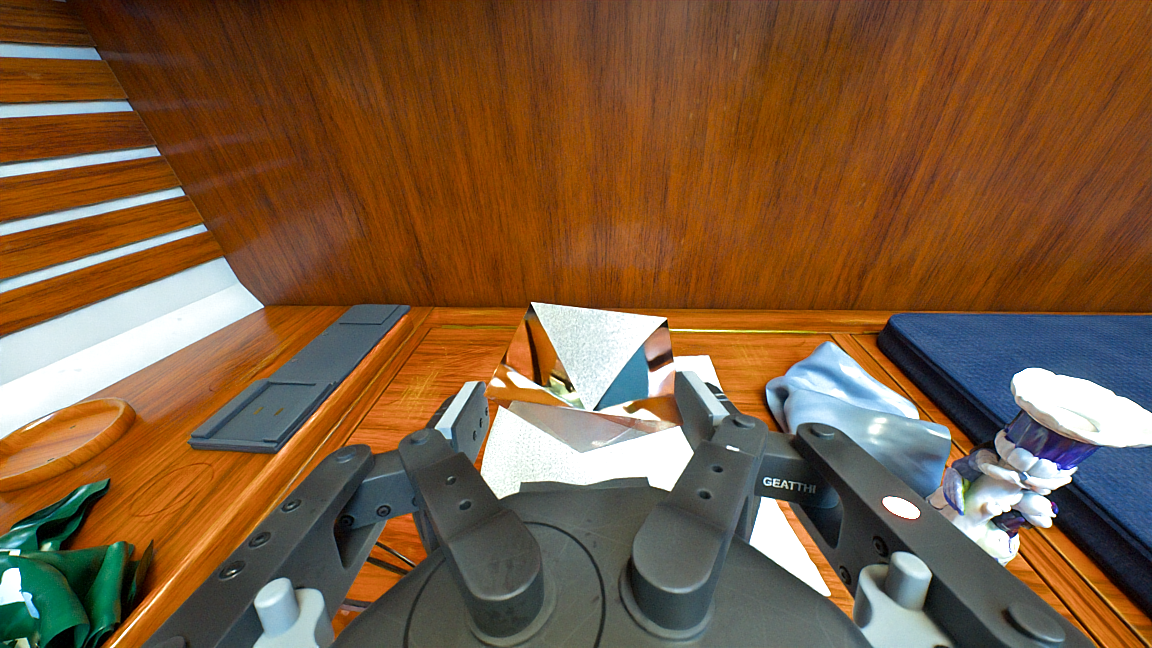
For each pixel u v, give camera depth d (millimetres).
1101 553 276
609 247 591
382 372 526
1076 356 406
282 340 611
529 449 395
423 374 518
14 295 461
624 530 70
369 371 508
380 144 536
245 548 69
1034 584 273
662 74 456
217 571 65
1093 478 293
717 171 512
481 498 72
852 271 574
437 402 469
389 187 570
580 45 447
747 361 508
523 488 84
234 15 464
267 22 465
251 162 569
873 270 569
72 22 476
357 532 96
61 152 482
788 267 580
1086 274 541
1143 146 448
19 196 455
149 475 395
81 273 511
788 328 570
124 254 553
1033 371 227
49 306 488
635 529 70
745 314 610
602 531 70
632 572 56
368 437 425
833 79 442
